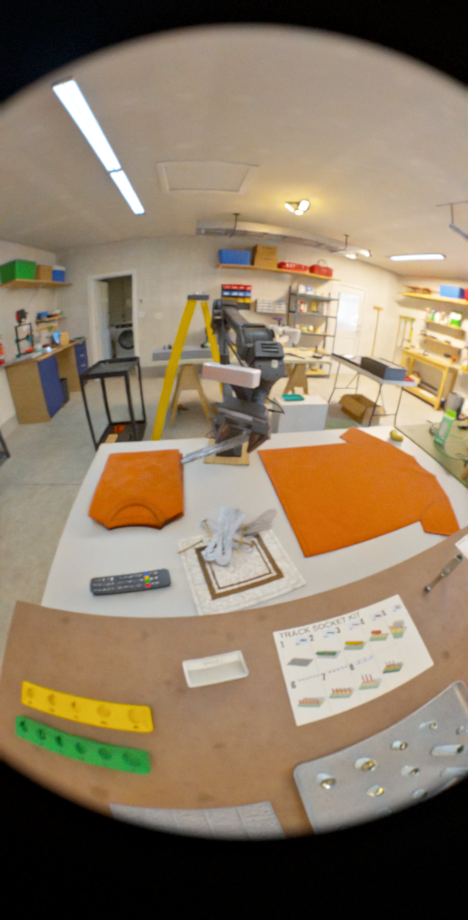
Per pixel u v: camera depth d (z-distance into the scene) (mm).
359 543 582
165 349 2469
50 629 238
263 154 1067
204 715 177
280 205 2104
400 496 736
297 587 474
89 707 137
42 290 2804
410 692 171
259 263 3619
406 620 296
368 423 3053
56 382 2874
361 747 107
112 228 2486
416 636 262
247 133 798
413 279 4097
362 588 374
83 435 2499
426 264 2991
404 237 2209
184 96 388
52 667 179
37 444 2247
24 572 975
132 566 493
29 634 211
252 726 165
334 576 499
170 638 287
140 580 447
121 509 614
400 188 1122
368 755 90
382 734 118
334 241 2897
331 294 4417
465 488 755
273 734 152
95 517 570
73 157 677
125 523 582
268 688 222
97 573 454
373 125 491
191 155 1056
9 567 956
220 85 327
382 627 295
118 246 3190
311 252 3917
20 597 820
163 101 400
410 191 1104
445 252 2121
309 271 3949
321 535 608
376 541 583
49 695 126
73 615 279
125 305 5961
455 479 811
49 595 364
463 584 328
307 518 664
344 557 546
